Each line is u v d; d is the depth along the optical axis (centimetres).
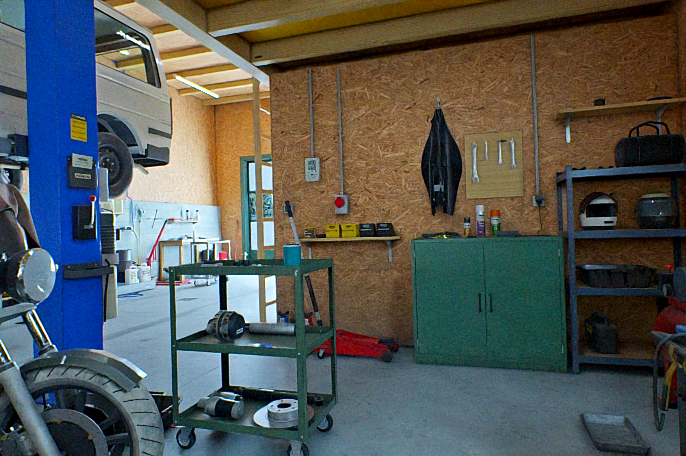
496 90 340.0
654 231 272.6
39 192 279.7
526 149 333.5
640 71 310.8
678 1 301.1
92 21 302.4
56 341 275.5
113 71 423.7
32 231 177.6
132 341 409.3
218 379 296.6
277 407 198.6
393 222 364.6
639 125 287.1
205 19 311.7
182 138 1013.2
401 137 362.4
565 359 287.6
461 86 347.9
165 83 498.1
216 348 192.1
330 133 381.2
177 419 198.0
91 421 140.6
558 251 288.4
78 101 289.7
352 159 375.2
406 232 361.3
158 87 483.4
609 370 289.9
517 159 334.0
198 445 205.7
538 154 331.0
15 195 175.7
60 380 141.2
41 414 140.0
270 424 190.5
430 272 313.9
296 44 359.3
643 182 310.4
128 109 438.1
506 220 337.9
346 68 376.8
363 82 372.2
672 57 305.0
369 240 370.8
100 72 408.0
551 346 290.1
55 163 275.6
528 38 333.0
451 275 309.5
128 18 463.1
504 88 338.2
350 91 375.7
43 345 154.9
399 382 280.1
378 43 340.7
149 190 907.0
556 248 289.1
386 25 336.6
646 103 290.8
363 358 333.6
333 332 216.7
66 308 276.5
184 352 366.1
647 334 309.7
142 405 144.4
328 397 220.1
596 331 289.5
